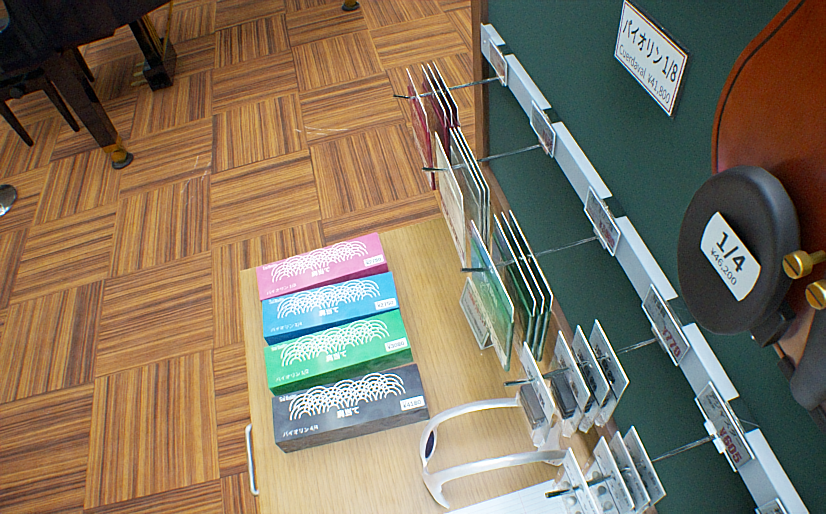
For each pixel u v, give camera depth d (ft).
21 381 5.730
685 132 1.063
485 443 2.318
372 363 2.501
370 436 2.388
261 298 2.736
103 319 6.180
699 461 1.328
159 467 4.995
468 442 2.329
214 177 7.546
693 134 1.038
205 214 7.100
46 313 6.320
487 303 1.659
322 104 8.343
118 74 9.773
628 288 1.529
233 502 4.739
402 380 2.386
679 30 0.983
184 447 5.109
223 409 5.335
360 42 9.400
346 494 2.235
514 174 2.368
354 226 6.695
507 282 1.610
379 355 2.474
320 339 2.555
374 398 2.345
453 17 9.646
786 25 0.409
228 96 8.792
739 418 1.054
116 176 7.829
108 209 7.387
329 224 6.758
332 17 10.107
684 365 1.231
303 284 2.765
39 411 5.471
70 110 9.199
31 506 4.814
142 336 5.977
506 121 2.271
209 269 6.500
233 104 8.626
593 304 1.836
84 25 6.043
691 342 1.181
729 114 0.512
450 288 2.841
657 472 1.613
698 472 1.345
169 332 5.979
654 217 1.282
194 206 7.220
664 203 1.220
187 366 5.682
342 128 7.915
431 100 2.086
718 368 1.134
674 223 1.199
